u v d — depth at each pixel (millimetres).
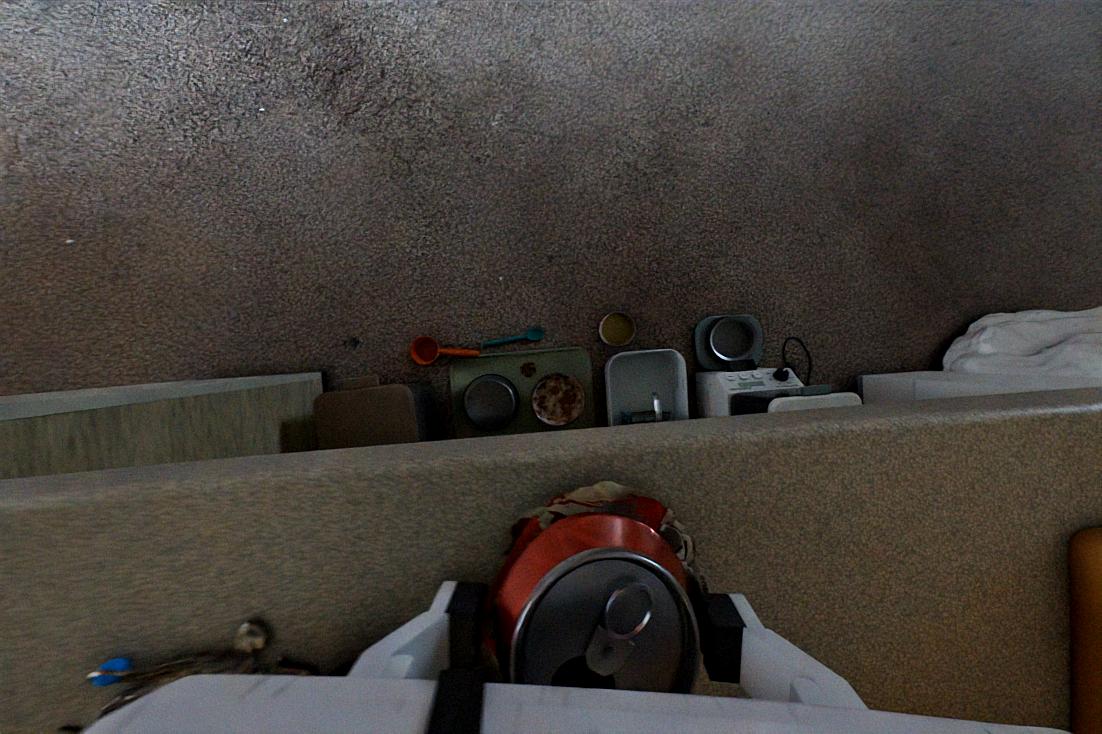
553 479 153
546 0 1040
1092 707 167
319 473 146
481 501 150
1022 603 171
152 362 989
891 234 1145
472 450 158
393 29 1010
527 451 154
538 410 1047
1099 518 173
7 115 947
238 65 983
